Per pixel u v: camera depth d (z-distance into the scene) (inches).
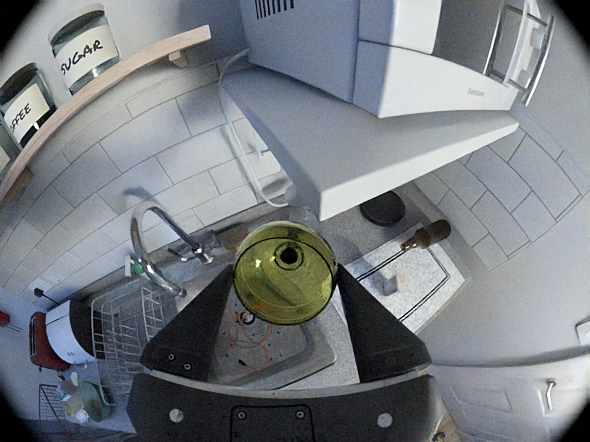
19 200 5.37
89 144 9.05
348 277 4.75
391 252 22.56
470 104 5.02
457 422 22.74
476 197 16.52
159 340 2.82
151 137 12.35
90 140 8.91
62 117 3.72
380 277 20.89
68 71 2.85
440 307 17.93
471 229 18.54
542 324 8.21
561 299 6.07
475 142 5.33
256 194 23.82
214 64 10.59
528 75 3.64
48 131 3.45
